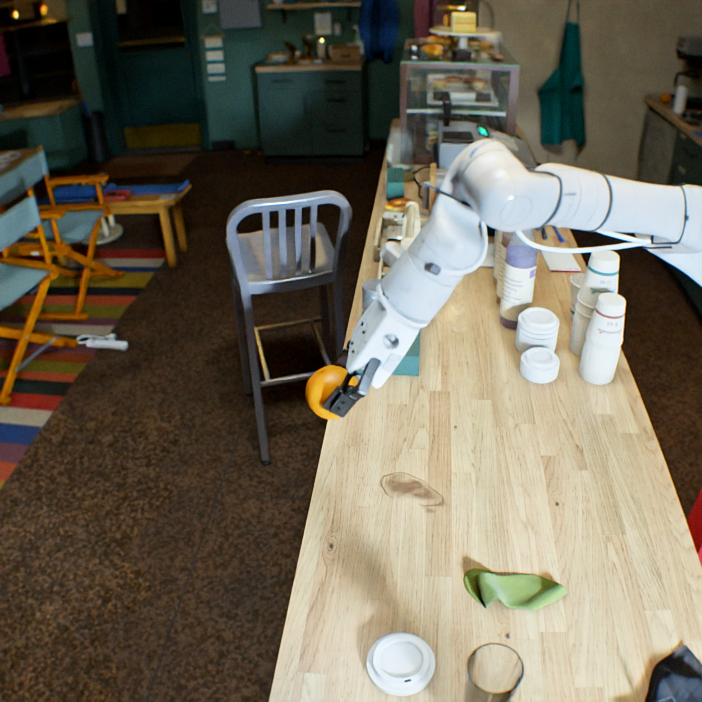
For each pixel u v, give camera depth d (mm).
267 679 1696
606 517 1008
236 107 5700
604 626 838
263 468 2420
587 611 861
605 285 1284
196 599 1926
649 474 1083
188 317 3363
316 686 786
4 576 1967
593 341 1264
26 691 1620
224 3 5050
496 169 615
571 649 812
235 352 3076
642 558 932
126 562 2042
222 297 3530
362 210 4526
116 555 2065
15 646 1744
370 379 740
